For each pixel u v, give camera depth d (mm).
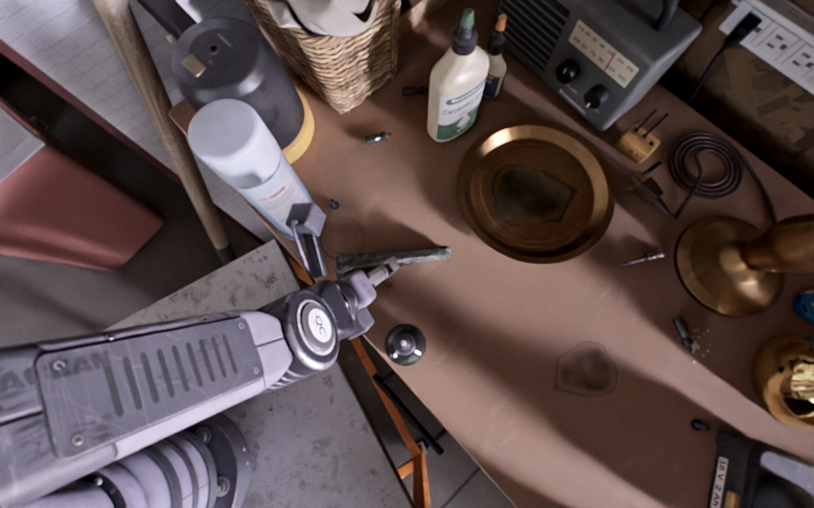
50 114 1594
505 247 531
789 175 616
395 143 590
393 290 531
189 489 481
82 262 1252
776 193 558
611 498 461
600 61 497
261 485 600
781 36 481
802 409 445
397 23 520
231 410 629
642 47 449
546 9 510
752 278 493
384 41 525
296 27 449
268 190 393
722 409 485
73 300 1389
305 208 329
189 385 167
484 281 532
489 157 579
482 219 554
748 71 560
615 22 458
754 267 474
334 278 537
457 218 557
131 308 1378
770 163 625
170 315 671
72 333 1358
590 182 566
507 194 562
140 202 1323
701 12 554
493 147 582
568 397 491
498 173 572
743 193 559
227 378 186
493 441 479
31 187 966
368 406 1279
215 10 643
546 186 564
